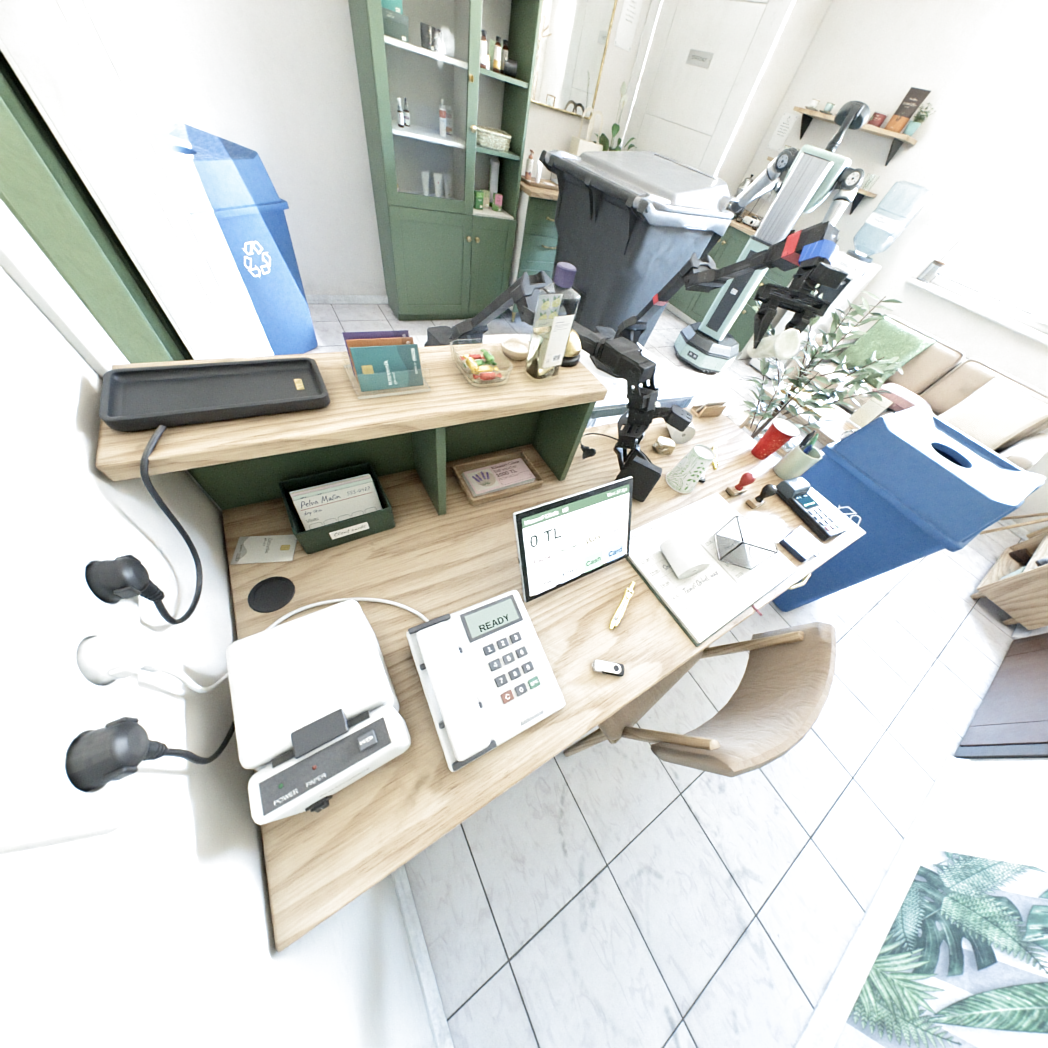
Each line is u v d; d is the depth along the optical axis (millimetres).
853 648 1622
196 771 319
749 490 933
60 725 206
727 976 899
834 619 1704
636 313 2105
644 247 1741
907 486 1141
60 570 243
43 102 755
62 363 335
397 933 732
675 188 1666
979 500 1024
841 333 1055
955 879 1006
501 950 845
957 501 1059
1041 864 924
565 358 606
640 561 693
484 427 732
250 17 1537
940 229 2456
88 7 886
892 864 1124
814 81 2748
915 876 1076
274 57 1640
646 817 1066
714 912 968
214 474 528
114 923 207
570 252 2038
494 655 492
